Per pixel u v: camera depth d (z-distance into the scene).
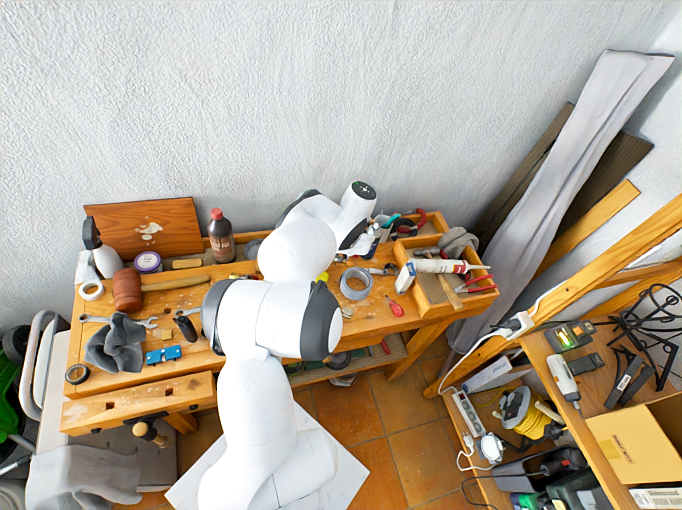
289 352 0.493
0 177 0.890
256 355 0.488
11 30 0.664
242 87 0.873
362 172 1.236
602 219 1.349
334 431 1.751
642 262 1.261
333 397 1.843
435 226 1.516
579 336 1.138
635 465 0.921
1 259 1.105
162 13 0.706
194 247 1.224
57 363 1.047
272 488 0.594
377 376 1.946
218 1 0.716
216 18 0.739
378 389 1.906
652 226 0.758
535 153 1.360
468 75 1.032
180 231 1.166
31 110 0.784
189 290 1.115
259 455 0.509
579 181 1.251
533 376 1.833
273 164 1.099
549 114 1.260
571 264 1.529
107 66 0.755
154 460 1.364
